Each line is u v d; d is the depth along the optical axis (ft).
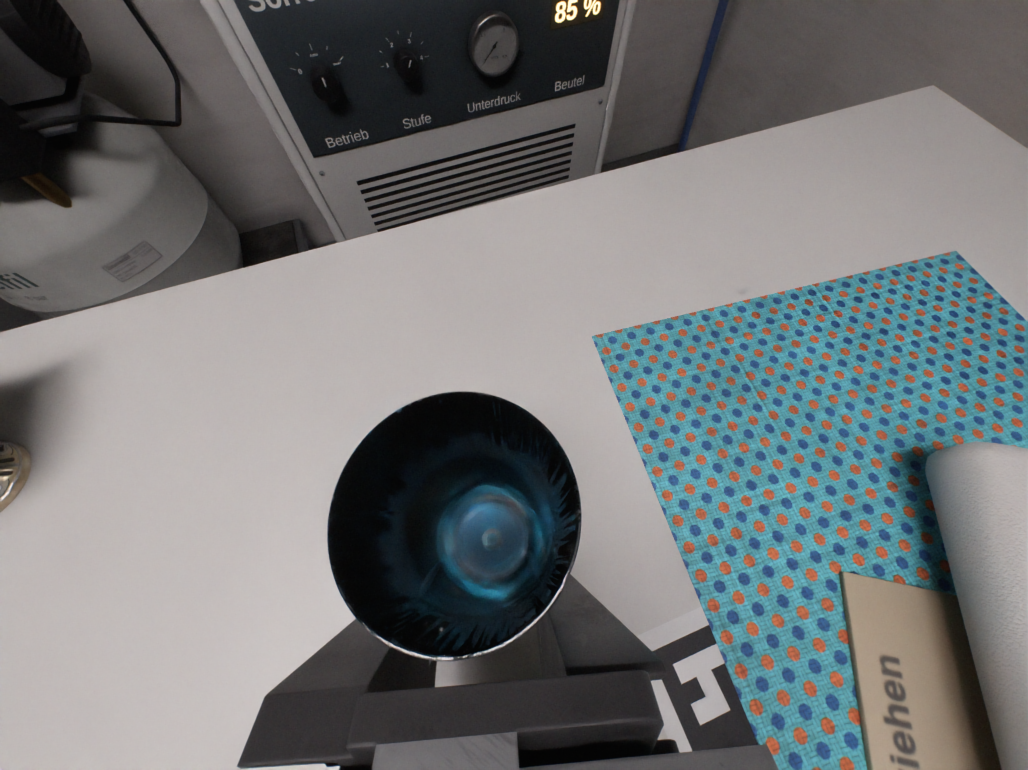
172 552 0.714
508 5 1.506
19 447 0.794
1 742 0.599
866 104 1.273
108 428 0.822
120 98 2.666
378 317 0.935
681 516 0.722
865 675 0.603
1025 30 2.180
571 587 0.386
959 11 2.382
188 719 0.608
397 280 0.983
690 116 3.940
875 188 1.101
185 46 2.570
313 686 0.240
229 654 0.644
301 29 1.347
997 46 2.291
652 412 0.812
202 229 2.555
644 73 3.922
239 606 0.674
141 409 0.839
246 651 0.646
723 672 0.623
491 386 0.850
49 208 1.914
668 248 1.016
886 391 0.824
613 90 1.976
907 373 0.842
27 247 1.934
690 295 0.949
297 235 3.656
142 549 0.717
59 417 0.834
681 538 0.705
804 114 3.407
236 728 0.602
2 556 0.715
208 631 0.659
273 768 0.581
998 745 0.519
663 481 0.750
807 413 0.806
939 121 1.228
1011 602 0.529
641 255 1.007
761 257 0.997
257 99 1.475
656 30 3.607
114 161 2.070
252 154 3.246
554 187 1.123
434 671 0.441
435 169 1.983
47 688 0.628
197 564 0.704
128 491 0.763
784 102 3.531
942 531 0.636
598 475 0.763
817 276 0.968
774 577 0.676
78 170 1.957
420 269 0.998
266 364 0.883
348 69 1.491
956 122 1.225
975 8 2.320
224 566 0.702
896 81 2.764
